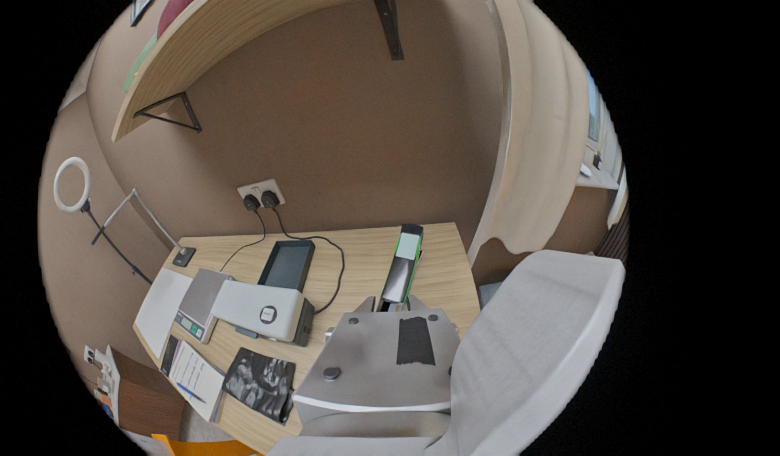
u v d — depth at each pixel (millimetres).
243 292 330
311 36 214
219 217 636
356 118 326
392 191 434
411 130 320
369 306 171
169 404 377
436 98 259
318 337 321
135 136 385
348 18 180
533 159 207
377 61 236
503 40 69
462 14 106
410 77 245
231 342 338
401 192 430
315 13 175
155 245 995
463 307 275
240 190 504
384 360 57
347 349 68
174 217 726
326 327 334
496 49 130
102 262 485
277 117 345
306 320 323
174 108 323
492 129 258
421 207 449
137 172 534
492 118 242
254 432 163
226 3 69
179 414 388
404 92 269
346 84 280
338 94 296
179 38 83
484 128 265
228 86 293
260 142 394
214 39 143
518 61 90
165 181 545
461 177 362
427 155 349
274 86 295
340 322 95
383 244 453
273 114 341
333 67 258
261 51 237
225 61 246
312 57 246
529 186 241
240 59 247
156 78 133
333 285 406
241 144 403
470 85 215
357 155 385
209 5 57
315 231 589
